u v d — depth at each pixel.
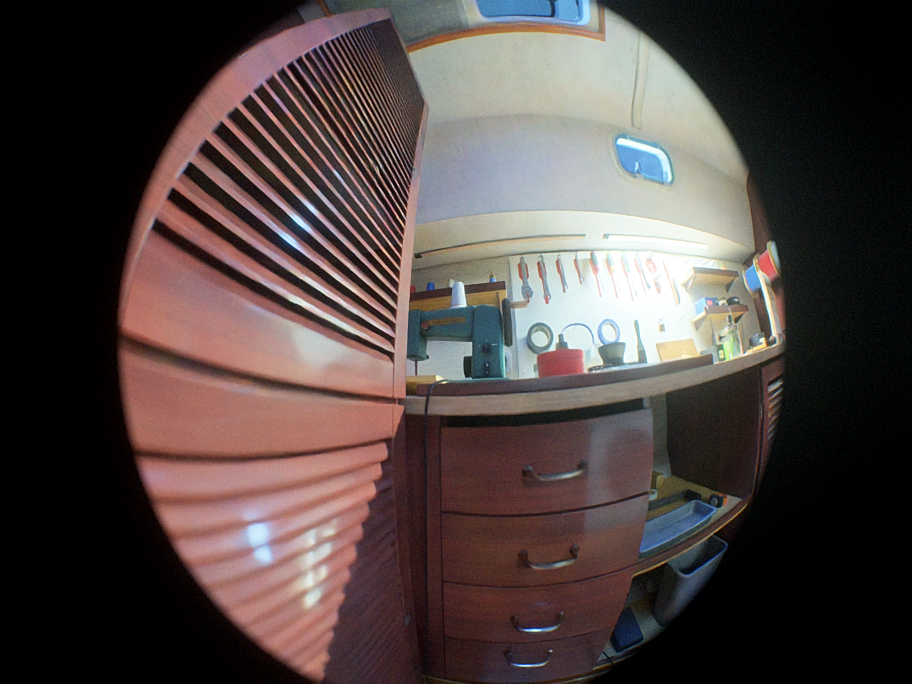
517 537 0.311
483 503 0.343
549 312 0.959
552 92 0.581
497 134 0.733
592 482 0.301
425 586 0.293
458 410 0.373
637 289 0.856
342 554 0.173
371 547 0.226
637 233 0.786
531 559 0.291
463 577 0.310
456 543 0.334
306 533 0.140
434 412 0.383
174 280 0.057
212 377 0.094
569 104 0.603
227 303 0.100
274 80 0.099
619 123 0.579
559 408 0.331
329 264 0.221
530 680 0.154
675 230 0.674
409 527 0.364
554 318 0.947
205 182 0.167
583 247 0.969
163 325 0.051
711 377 0.239
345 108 0.200
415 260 1.137
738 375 0.272
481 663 0.215
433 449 0.391
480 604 0.282
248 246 0.349
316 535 0.148
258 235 0.128
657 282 0.800
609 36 0.235
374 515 0.250
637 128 0.556
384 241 0.433
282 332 0.152
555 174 0.737
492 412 0.358
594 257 0.910
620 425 0.310
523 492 0.331
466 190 0.823
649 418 0.293
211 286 0.087
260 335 0.130
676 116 0.382
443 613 0.295
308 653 0.058
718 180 0.443
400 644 0.188
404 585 0.262
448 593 0.304
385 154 0.332
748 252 0.476
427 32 0.384
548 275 0.998
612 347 0.666
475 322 0.686
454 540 0.336
